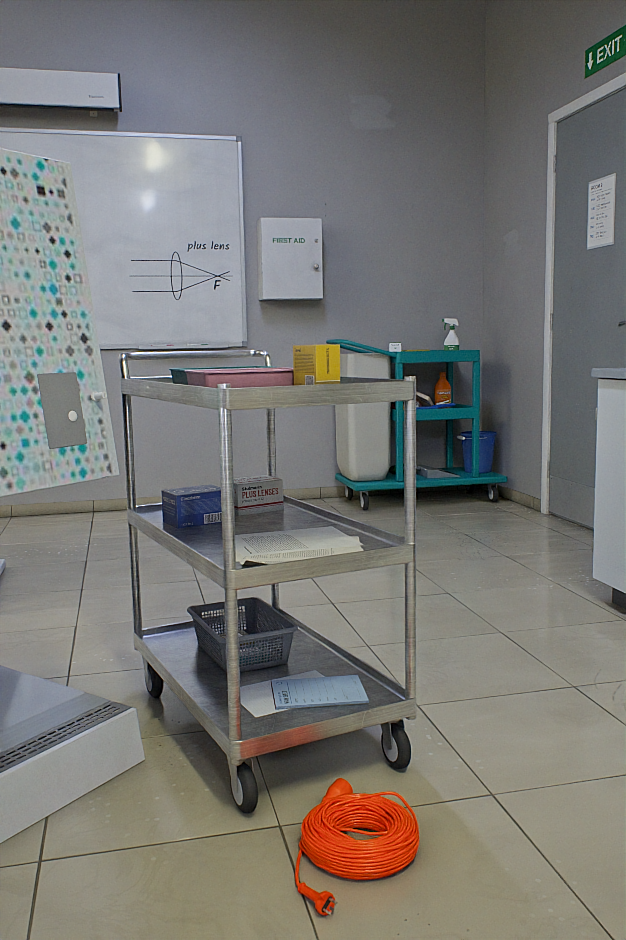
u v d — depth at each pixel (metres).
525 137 4.654
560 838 1.606
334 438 5.197
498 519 4.503
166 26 4.665
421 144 5.079
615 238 3.870
